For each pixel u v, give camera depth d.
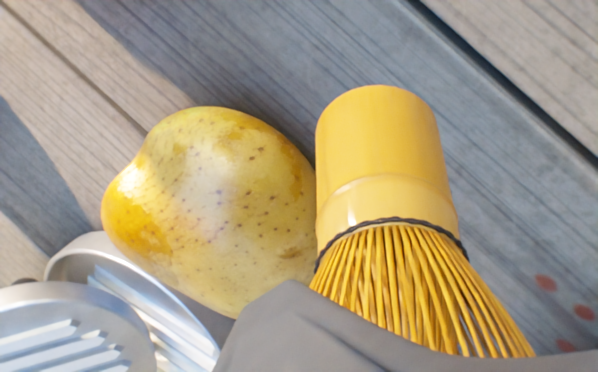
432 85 0.290
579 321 0.313
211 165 0.306
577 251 0.297
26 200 0.478
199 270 0.316
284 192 0.311
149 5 0.342
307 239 0.318
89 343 0.437
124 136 0.397
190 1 0.329
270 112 0.339
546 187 0.289
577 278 0.303
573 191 0.284
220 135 0.310
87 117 0.405
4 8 0.396
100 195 0.435
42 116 0.424
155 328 0.465
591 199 0.282
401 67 0.293
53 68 0.398
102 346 0.445
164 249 0.316
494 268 0.321
